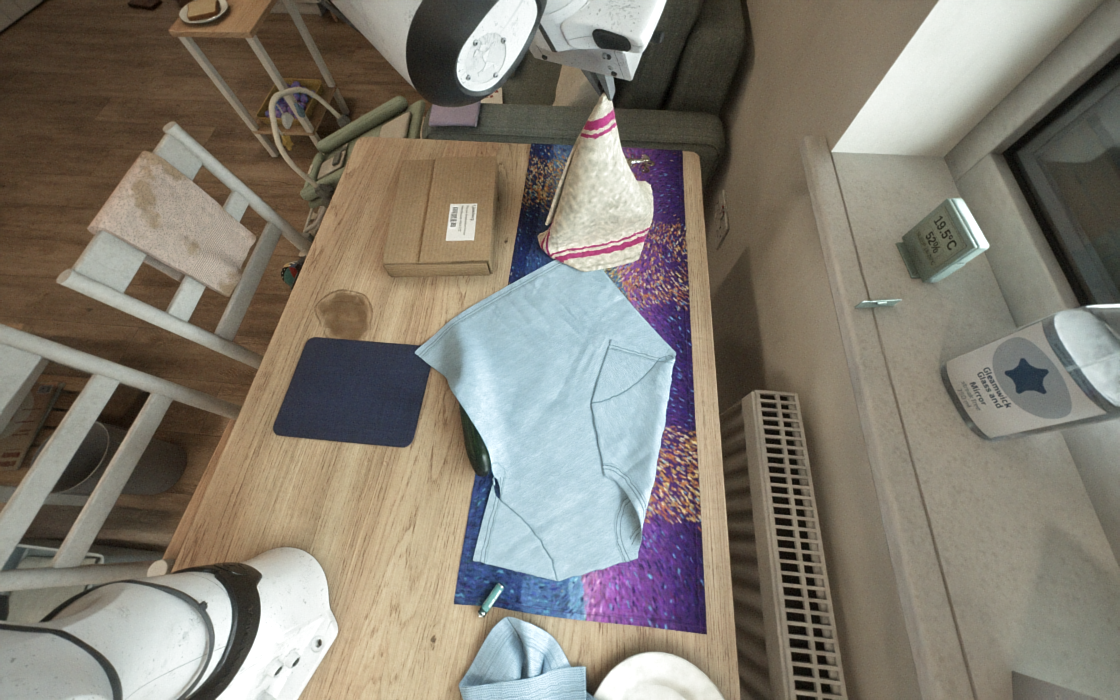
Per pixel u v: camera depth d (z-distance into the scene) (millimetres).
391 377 628
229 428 901
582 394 607
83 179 1890
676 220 745
